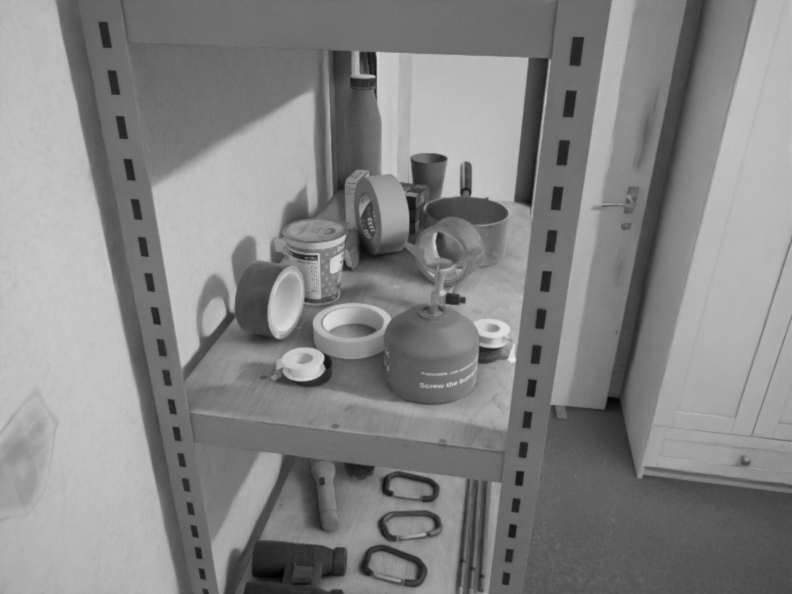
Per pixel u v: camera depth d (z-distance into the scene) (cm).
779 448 238.8
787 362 222.9
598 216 255.5
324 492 115.0
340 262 92.5
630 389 284.3
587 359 285.5
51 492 58.5
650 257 269.9
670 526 236.5
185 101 76.2
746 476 246.8
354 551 107.6
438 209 114.3
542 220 54.5
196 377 77.7
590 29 47.4
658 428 243.8
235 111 90.4
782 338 219.3
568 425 287.2
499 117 243.4
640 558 223.6
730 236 207.5
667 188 252.6
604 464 265.2
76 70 56.6
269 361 81.0
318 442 70.3
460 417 71.6
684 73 240.1
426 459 68.8
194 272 82.5
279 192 111.3
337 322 88.6
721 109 197.1
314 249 88.6
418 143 252.0
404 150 259.0
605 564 221.2
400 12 49.3
